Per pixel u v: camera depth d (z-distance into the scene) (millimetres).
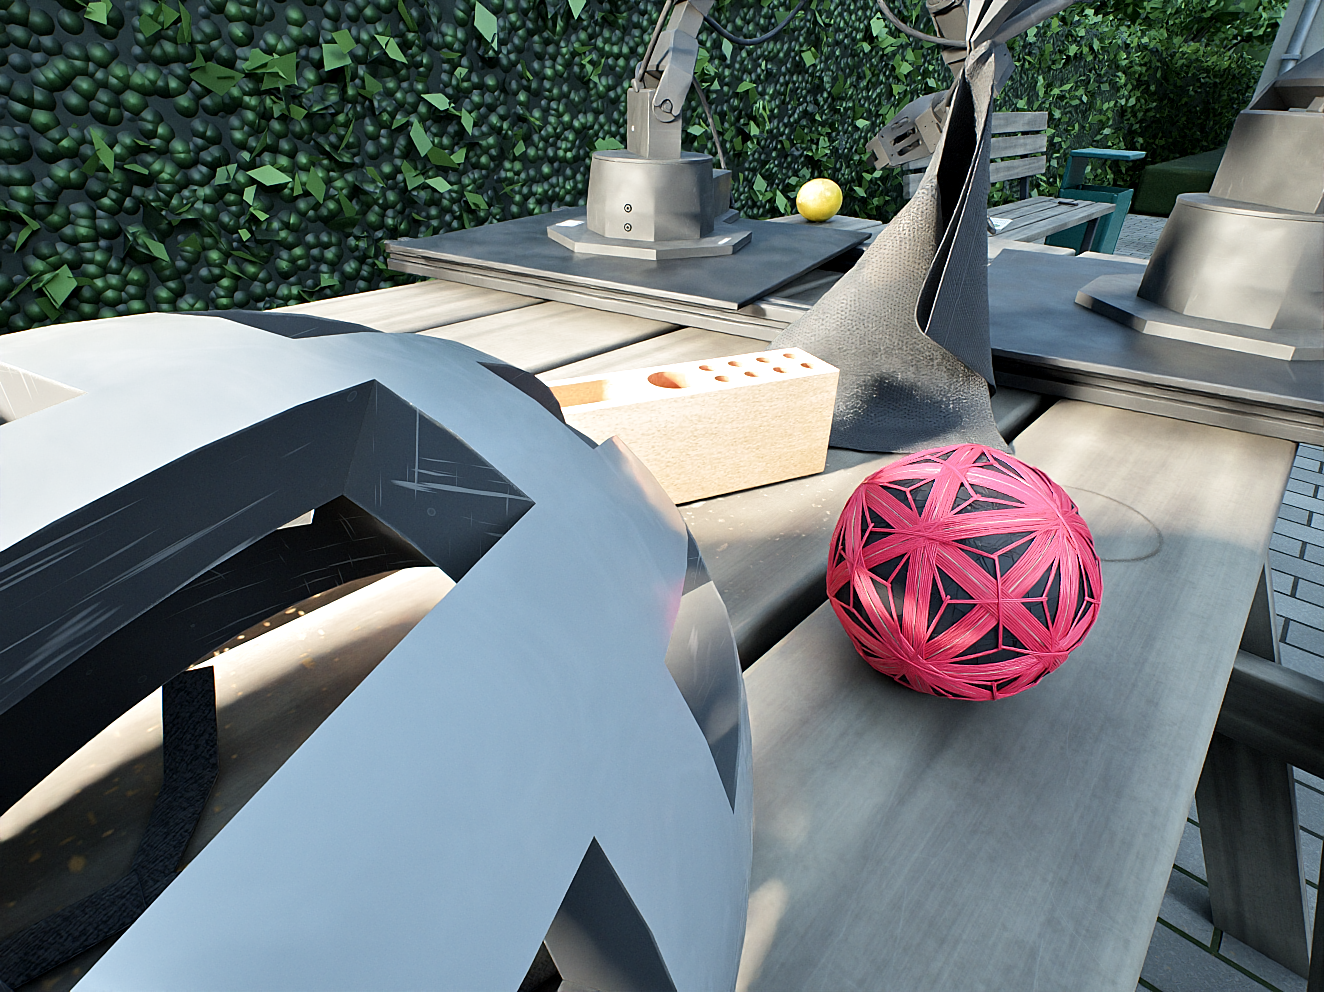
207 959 62
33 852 194
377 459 121
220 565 218
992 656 211
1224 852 889
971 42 369
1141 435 451
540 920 84
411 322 616
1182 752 234
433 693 85
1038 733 239
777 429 364
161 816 200
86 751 223
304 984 66
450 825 79
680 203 713
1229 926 918
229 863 66
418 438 118
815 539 338
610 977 110
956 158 415
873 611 225
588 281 619
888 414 440
